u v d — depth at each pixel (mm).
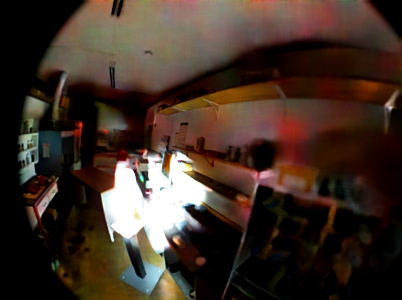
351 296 209
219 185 1261
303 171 593
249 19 639
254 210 813
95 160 2455
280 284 622
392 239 218
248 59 1205
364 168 549
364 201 358
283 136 991
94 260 725
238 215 1252
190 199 1669
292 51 892
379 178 459
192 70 1597
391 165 395
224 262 873
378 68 386
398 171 347
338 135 692
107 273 681
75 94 1970
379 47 299
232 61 1296
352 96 550
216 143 1533
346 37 446
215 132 1557
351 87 474
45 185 554
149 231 1405
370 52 394
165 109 2125
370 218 444
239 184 1271
